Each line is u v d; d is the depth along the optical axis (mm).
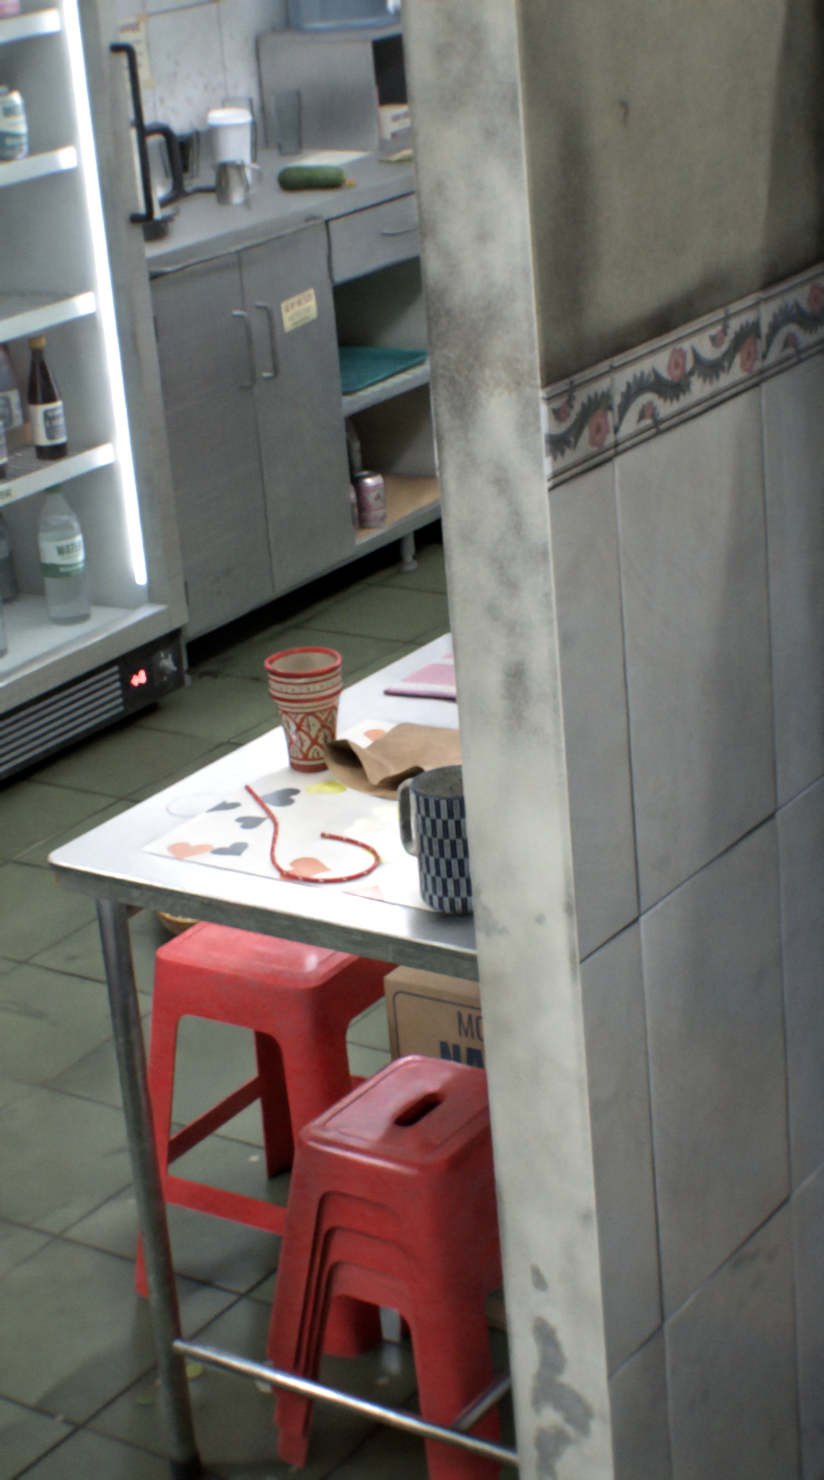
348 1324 3139
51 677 4909
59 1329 3252
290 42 6058
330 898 2536
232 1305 3274
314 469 5575
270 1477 2943
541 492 2082
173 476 5206
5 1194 3565
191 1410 2929
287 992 3071
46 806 4851
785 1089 2582
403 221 5712
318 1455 2973
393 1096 2912
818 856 2570
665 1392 2460
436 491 6110
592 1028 2254
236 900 2552
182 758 5020
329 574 6017
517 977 2263
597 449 2125
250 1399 3083
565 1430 2410
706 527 2297
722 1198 2501
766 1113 2554
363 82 5983
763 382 2348
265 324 5375
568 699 2148
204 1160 3605
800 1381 2705
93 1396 3115
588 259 2081
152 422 5042
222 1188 3532
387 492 6137
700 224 2217
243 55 6103
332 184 5580
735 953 2454
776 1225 2607
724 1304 2536
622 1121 2320
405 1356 3137
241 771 2863
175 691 5373
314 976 3080
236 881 2592
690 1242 2459
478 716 2192
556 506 2093
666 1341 2447
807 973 2586
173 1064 3193
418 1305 2793
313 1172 2842
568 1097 2276
